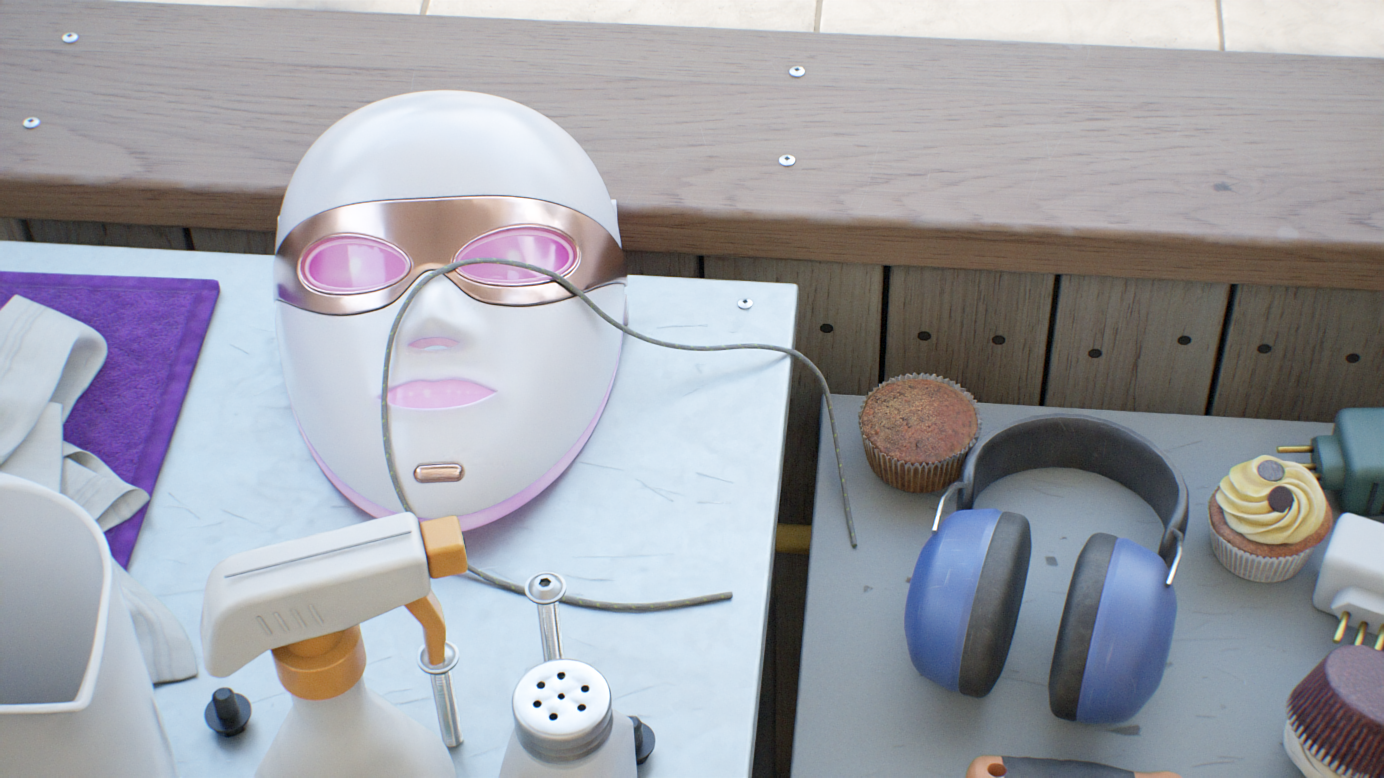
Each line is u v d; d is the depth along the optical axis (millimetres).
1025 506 1199
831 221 1209
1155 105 1264
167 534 1096
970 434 1190
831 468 1219
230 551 1088
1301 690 1062
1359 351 1267
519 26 1323
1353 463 1167
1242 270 1205
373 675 1037
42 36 1326
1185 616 1148
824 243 1221
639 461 1121
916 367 1310
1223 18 2909
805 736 1104
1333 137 1242
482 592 1068
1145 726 1104
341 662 821
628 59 1300
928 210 1210
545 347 1097
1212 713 1108
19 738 843
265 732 1017
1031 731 1103
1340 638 1109
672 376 1159
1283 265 1200
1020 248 1209
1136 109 1262
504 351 1084
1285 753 1092
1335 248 1188
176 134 1264
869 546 1183
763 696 1422
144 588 1062
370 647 1048
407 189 1093
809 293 1276
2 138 1265
